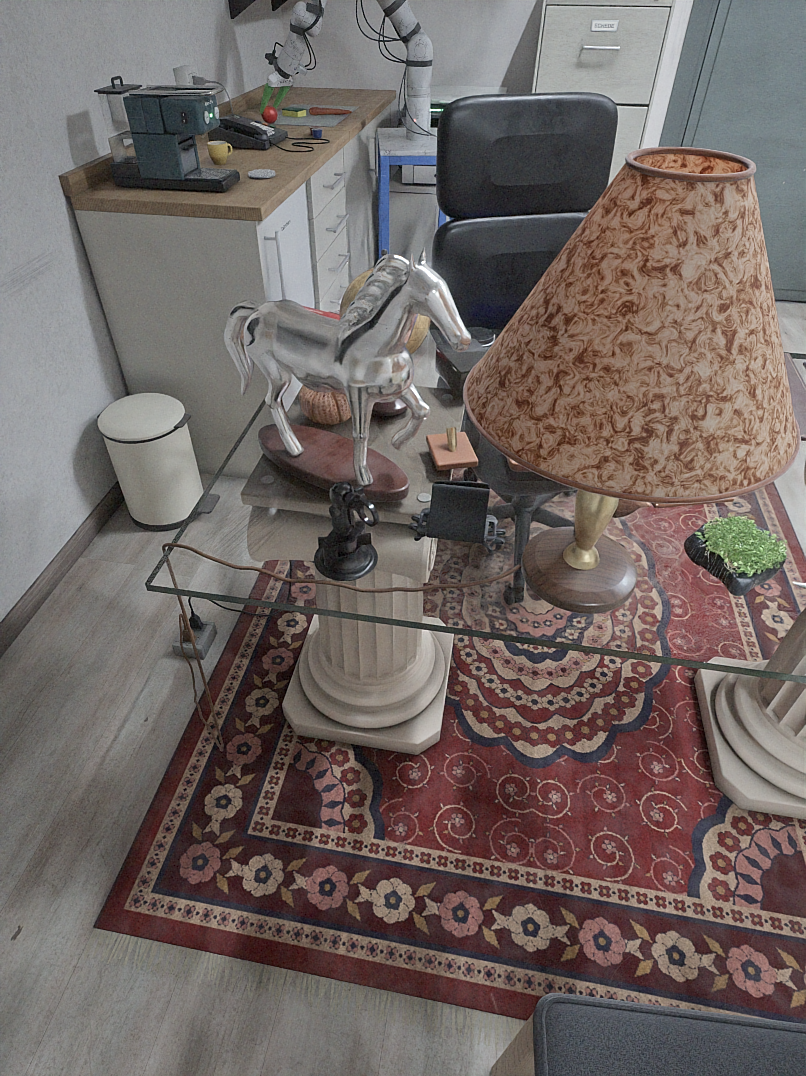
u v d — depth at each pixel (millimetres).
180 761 1480
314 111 2608
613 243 551
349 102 2884
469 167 1591
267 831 1362
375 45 3068
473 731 1541
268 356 926
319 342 872
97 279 1885
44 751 1503
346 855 1327
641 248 537
